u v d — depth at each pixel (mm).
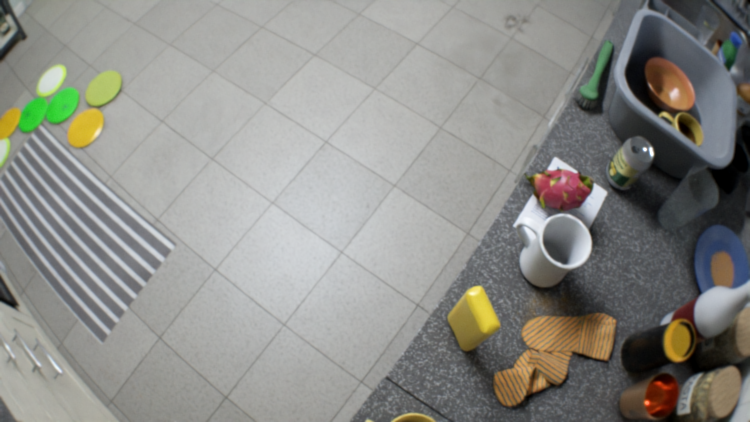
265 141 1988
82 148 1983
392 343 1673
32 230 1814
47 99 2109
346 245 1814
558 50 2215
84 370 1595
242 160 1953
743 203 890
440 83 2111
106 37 2262
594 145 937
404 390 760
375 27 2243
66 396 1183
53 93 2122
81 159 1960
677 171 880
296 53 2176
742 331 612
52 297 1705
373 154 1965
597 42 2254
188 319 1694
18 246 1788
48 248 1783
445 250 1808
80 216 1844
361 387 1611
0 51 2167
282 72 2131
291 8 2298
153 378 1602
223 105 2061
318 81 2110
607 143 940
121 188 1902
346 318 1707
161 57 2183
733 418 570
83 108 2074
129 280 1741
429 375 763
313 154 1964
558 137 942
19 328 1276
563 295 814
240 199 1884
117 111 2059
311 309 1718
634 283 821
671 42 941
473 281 826
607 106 978
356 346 1668
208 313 1705
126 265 1764
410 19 2268
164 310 1705
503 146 1987
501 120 2039
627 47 859
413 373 764
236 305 1719
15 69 2223
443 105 2064
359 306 1724
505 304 809
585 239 735
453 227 1844
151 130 2014
